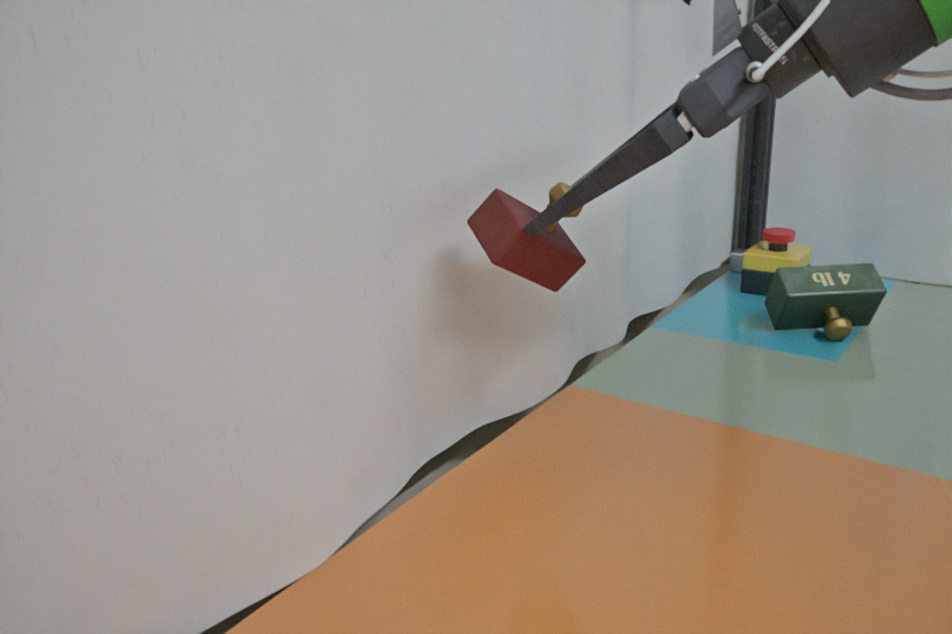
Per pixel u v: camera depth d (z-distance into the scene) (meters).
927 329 0.908
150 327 0.429
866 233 1.091
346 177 0.528
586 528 0.580
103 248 0.403
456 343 0.681
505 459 0.676
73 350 0.403
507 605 0.507
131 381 0.428
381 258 0.574
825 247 1.130
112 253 0.406
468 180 0.652
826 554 0.541
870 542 0.551
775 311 0.912
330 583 0.534
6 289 0.372
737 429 0.708
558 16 0.695
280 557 0.525
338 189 0.523
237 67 0.436
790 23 0.476
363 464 0.588
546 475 0.649
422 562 0.551
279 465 0.509
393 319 0.600
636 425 0.723
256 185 0.458
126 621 0.455
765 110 1.074
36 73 0.365
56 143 0.377
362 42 0.523
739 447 0.679
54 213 0.383
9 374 0.378
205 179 0.434
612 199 0.840
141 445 0.440
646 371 0.831
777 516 0.584
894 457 0.654
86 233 0.395
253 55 0.443
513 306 0.719
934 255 1.044
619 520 0.587
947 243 1.033
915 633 0.470
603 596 0.511
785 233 1.018
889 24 0.441
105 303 0.409
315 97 0.493
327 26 0.494
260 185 0.460
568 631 0.483
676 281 1.023
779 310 0.900
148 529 0.454
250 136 0.450
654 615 0.493
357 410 0.573
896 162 1.039
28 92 0.364
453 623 0.493
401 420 0.629
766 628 0.479
